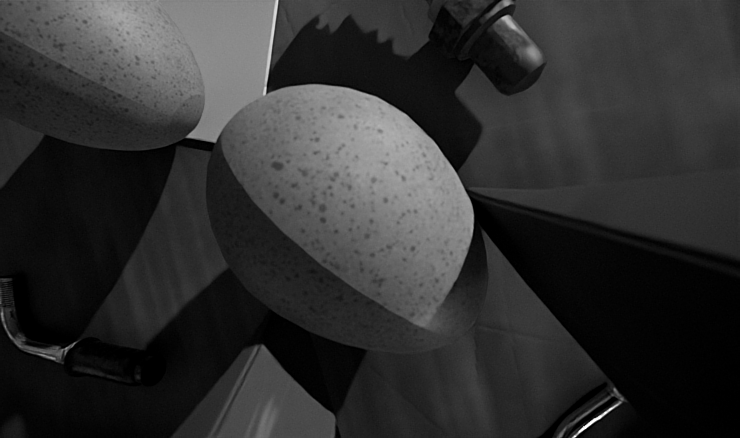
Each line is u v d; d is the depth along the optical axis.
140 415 0.161
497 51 0.095
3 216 0.175
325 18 0.125
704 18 0.096
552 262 0.068
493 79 0.100
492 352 0.117
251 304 0.141
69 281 0.167
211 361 0.148
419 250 0.071
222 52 0.135
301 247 0.068
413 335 0.078
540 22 0.107
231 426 0.058
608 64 0.103
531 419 0.116
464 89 0.114
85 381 0.168
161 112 0.110
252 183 0.071
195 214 0.145
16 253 0.175
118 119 0.106
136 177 0.152
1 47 0.091
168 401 0.156
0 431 0.188
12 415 0.184
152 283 0.153
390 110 0.082
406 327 0.076
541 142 0.109
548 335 0.112
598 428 0.110
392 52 0.119
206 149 0.141
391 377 0.127
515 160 0.111
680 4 0.097
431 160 0.078
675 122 0.100
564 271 0.065
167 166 0.147
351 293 0.070
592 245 0.051
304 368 0.089
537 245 0.070
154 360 0.142
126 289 0.158
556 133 0.108
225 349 0.146
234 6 0.133
